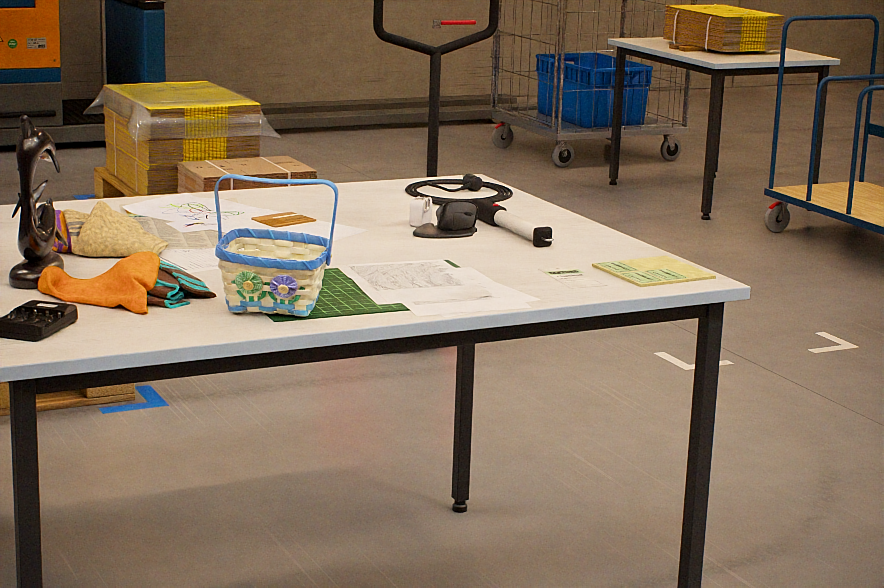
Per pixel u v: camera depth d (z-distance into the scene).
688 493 3.241
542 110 9.085
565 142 8.591
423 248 3.306
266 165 6.881
